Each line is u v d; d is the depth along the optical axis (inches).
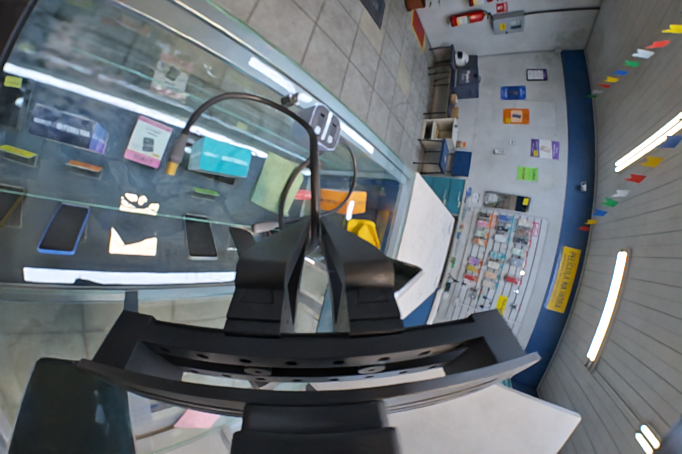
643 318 25.69
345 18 55.61
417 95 110.69
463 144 114.94
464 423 35.66
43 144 9.19
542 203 85.15
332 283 4.22
